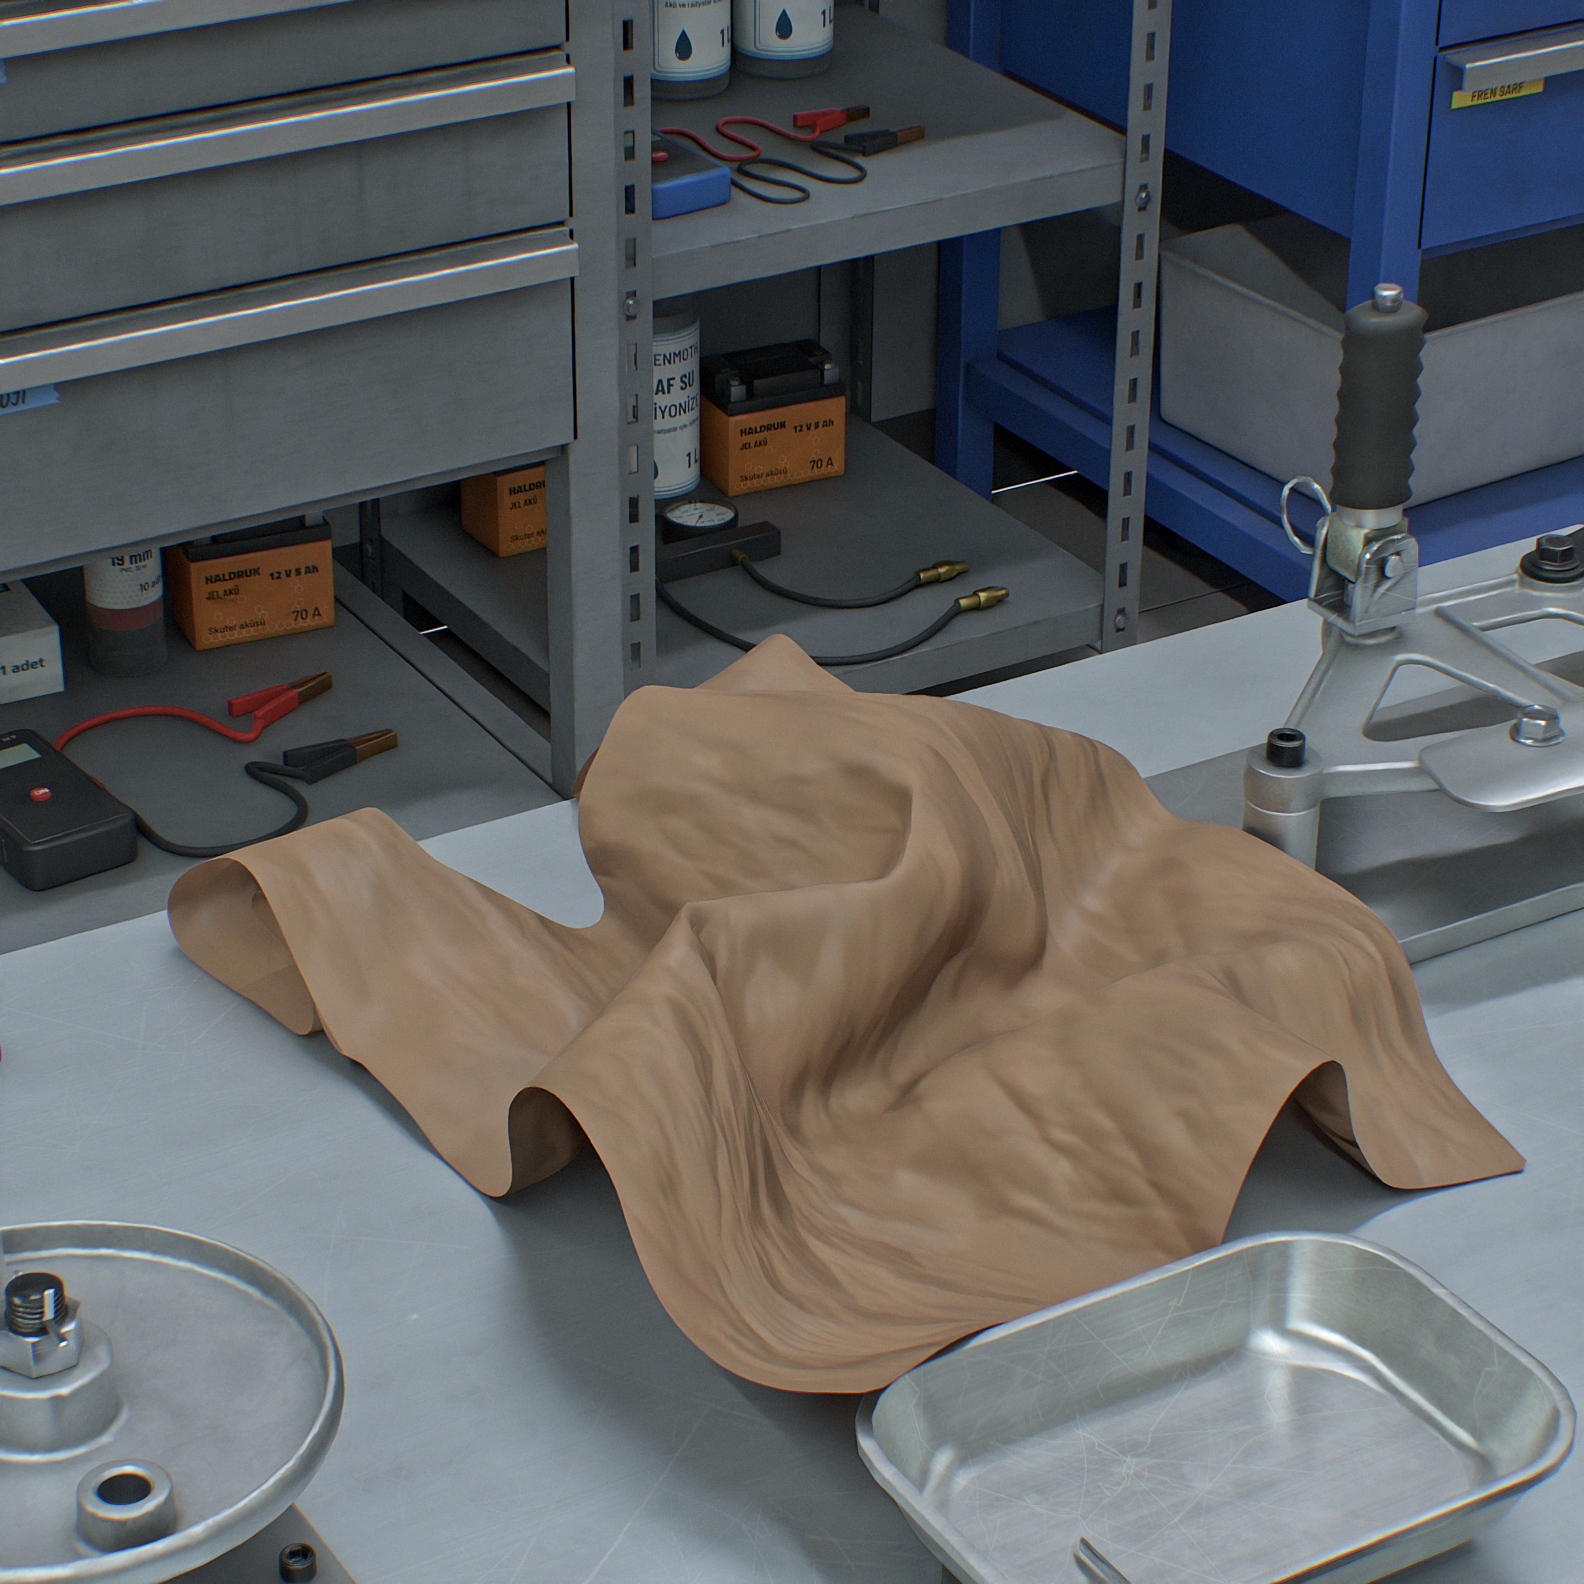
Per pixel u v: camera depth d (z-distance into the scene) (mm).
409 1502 1012
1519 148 3067
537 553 3351
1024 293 3682
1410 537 1328
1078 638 3277
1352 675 1321
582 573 2773
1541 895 1267
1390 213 3025
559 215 2641
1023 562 3342
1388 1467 1006
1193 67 3242
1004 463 3754
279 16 2475
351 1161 1148
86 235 2469
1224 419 3399
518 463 2722
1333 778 1257
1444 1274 1102
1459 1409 1018
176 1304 1004
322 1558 974
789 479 3471
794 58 3245
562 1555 994
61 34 2377
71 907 2727
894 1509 1011
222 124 2469
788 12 3226
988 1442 1009
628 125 2842
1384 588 1332
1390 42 2969
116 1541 915
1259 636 1452
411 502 3428
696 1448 1032
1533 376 3332
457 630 3290
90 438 2529
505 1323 1079
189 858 2788
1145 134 3090
